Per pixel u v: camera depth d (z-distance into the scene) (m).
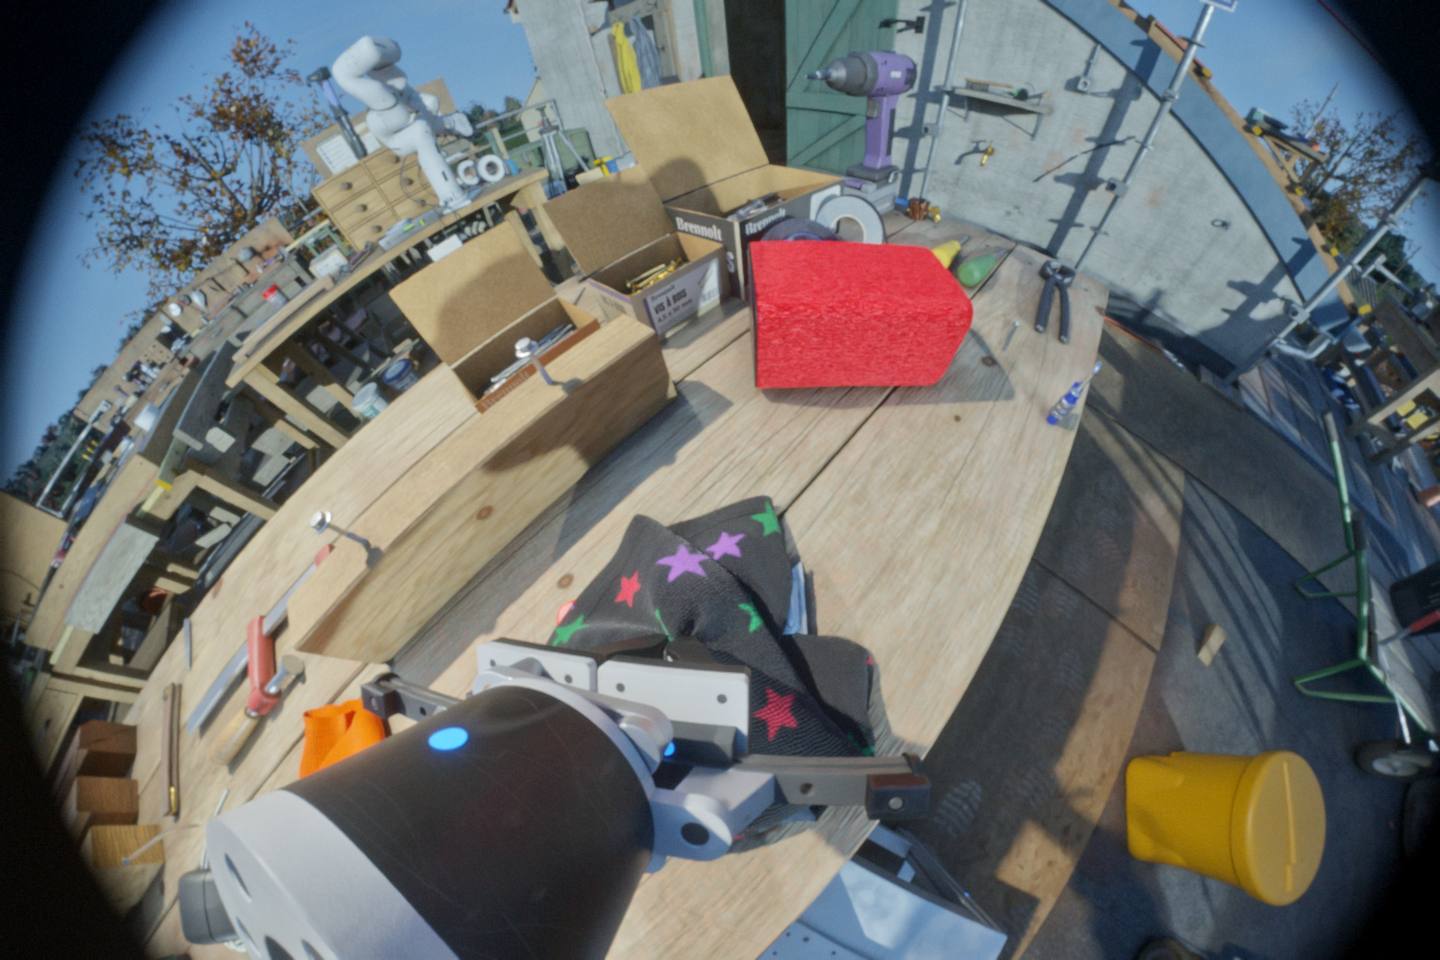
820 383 0.304
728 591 0.184
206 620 0.232
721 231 0.349
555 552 0.258
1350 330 0.673
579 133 3.411
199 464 0.584
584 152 3.615
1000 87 1.293
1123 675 0.797
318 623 0.157
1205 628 0.811
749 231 0.344
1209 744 0.633
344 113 0.649
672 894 0.145
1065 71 1.033
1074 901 0.525
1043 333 0.355
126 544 0.388
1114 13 0.693
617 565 0.235
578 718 0.058
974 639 0.204
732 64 4.226
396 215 0.975
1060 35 0.921
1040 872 0.583
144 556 0.442
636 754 0.061
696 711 0.083
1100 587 0.943
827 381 0.302
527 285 0.314
